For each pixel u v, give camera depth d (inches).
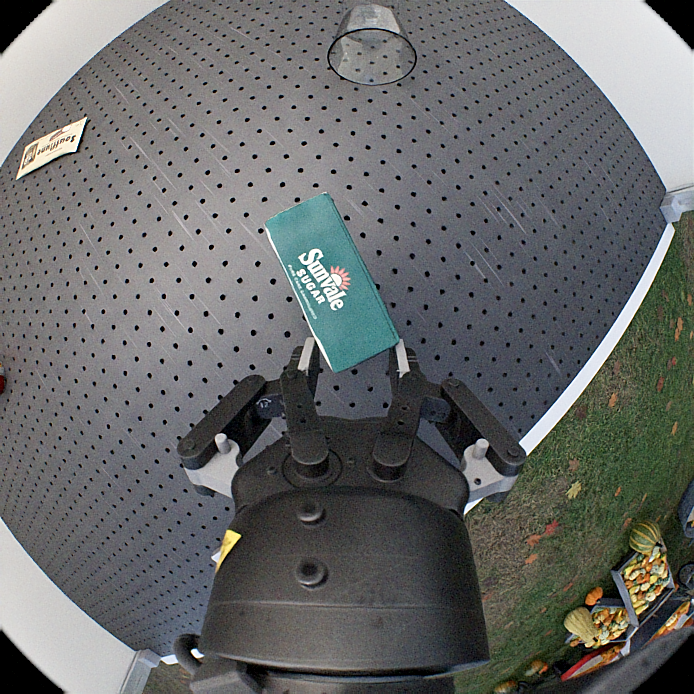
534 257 14.21
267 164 12.78
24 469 12.65
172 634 14.41
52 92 10.19
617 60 9.88
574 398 15.04
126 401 13.21
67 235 12.07
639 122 12.76
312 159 12.92
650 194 14.56
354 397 13.90
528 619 50.33
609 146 14.02
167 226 12.64
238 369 13.42
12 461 12.50
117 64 11.09
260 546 2.42
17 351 12.17
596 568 51.07
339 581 2.01
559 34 12.06
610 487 48.27
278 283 13.27
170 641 14.47
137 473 13.38
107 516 13.40
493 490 4.40
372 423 5.14
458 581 2.23
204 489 4.63
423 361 14.01
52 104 10.71
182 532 13.81
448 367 14.12
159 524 13.68
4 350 12.02
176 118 12.11
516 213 13.83
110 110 11.55
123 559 13.67
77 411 12.86
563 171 13.87
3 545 10.75
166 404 13.27
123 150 11.98
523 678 55.93
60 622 10.34
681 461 50.65
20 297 11.96
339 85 12.65
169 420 13.33
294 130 12.73
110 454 13.19
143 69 11.44
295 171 12.92
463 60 12.91
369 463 4.35
